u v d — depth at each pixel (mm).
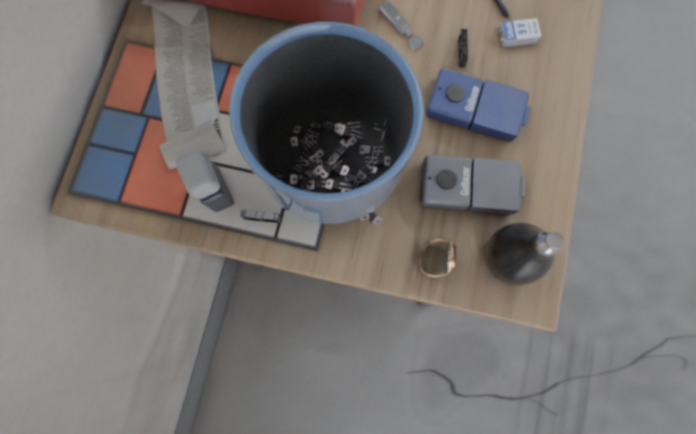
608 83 1504
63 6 498
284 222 524
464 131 553
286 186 369
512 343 1332
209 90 557
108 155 540
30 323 557
